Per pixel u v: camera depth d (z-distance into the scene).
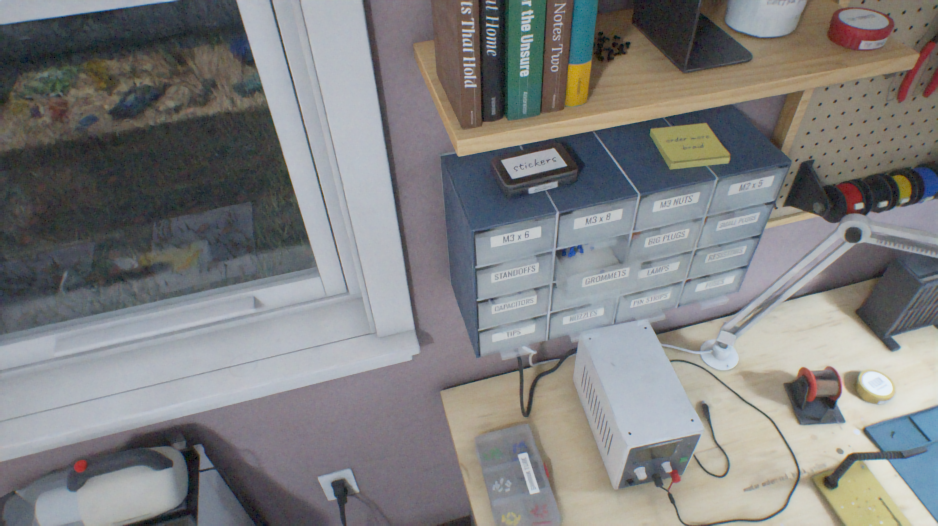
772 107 0.922
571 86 0.579
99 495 0.908
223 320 1.035
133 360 0.998
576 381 1.143
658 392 0.978
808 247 1.209
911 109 0.974
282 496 1.310
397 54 0.702
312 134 0.833
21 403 0.947
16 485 1.042
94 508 0.906
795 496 1.012
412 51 0.705
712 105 0.615
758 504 1.004
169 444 1.080
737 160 0.783
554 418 1.124
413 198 0.853
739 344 1.226
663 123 0.845
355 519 1.479
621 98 0.602
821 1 0.739
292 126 0.824
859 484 1.011
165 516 0.983
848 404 1.126
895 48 0.655
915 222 1.254
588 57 0.562
